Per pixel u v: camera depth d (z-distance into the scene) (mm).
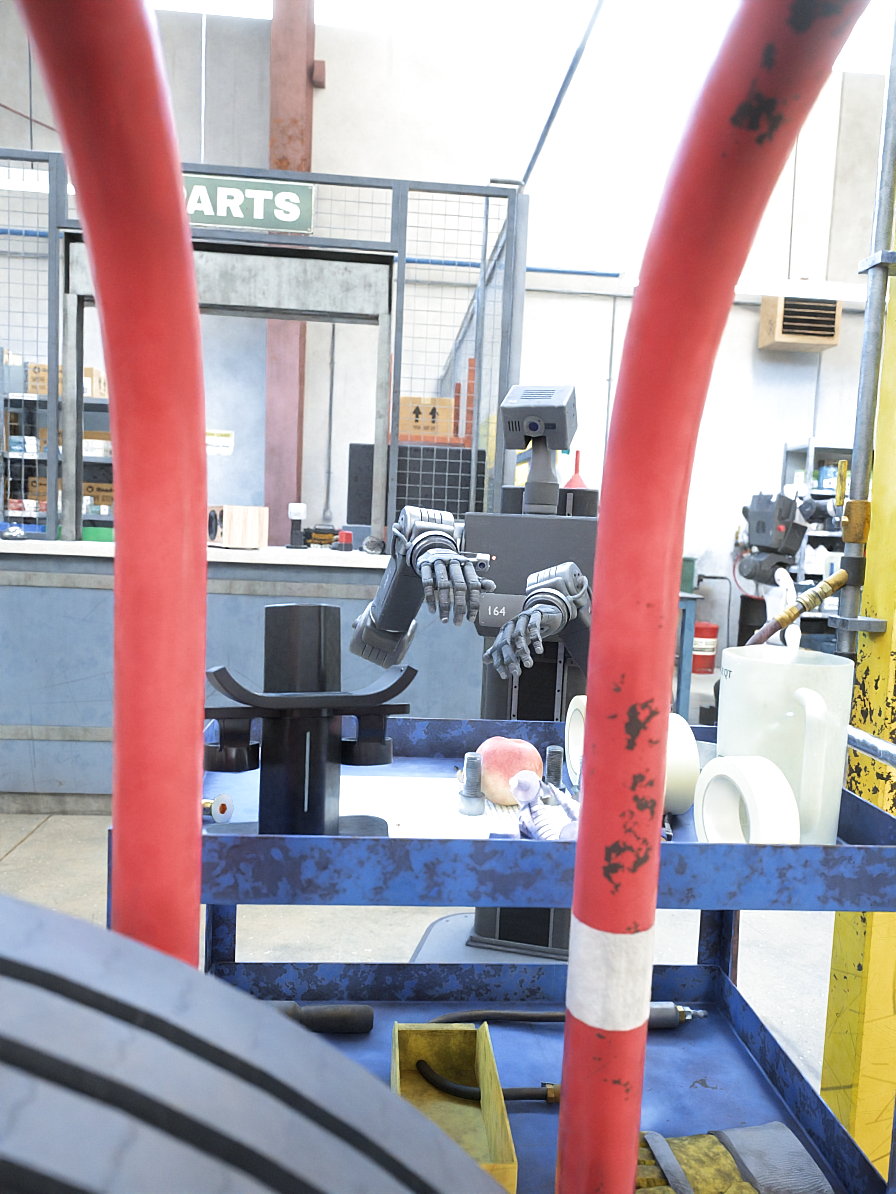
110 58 378
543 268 7129
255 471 7209
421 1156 340
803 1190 857
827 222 7385
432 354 7234
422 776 1087
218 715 757
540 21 7008
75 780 3171
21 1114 243
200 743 560
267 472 6726
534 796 824
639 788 562
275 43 6202
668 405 516
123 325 478
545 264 7239
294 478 6749
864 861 749
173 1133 273
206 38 6886
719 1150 899
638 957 576
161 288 469
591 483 7430
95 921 2404
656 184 7249
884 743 969
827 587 1313
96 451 4801
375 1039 1109
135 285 463
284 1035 350
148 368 490
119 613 534
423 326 7208
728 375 7437
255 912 2501
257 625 3171
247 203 3123
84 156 417
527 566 1579
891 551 1302
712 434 7471
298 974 1184
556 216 7211
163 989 332
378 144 7054
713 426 7466
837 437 7557
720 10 7106
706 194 438
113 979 323
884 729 1303
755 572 4815
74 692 3143
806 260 7400
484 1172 376
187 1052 314
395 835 876
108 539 3325
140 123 407
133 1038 295
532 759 970
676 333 492
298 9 6174
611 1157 588
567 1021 602
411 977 1196
